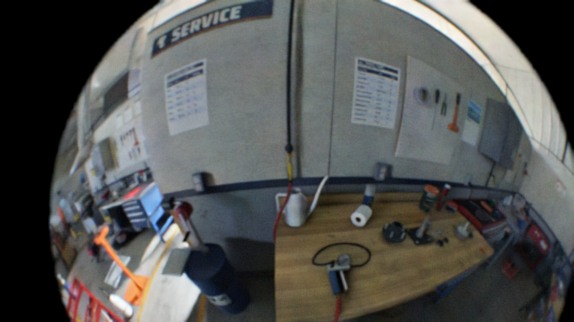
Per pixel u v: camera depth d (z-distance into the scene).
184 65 0.406
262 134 0.795
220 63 0.482
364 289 0.626
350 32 0.458
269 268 1.524
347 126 0.833
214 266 0.953
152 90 0.409
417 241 0.834
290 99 0.699
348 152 0.936
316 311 0.551
